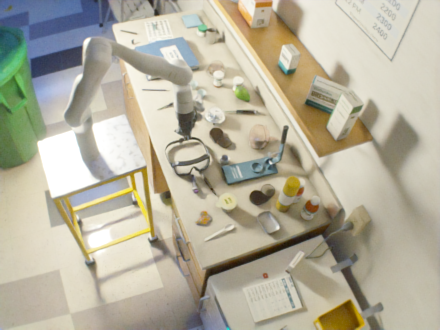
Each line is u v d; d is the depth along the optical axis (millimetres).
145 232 2279
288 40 1533
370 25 1126
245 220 1606
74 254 2343
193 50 2200
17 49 2178
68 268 2283
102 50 1126
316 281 1526
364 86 1249
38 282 2201
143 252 2407
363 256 1498
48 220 2457
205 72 2098
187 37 2268
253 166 1747
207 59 2163
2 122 2270
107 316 2139
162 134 1826
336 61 1358
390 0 1007
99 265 2322
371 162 1321
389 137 1196
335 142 1239
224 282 1497
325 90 1242
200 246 1521
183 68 1304
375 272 1436
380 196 1314
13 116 2314
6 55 2141
